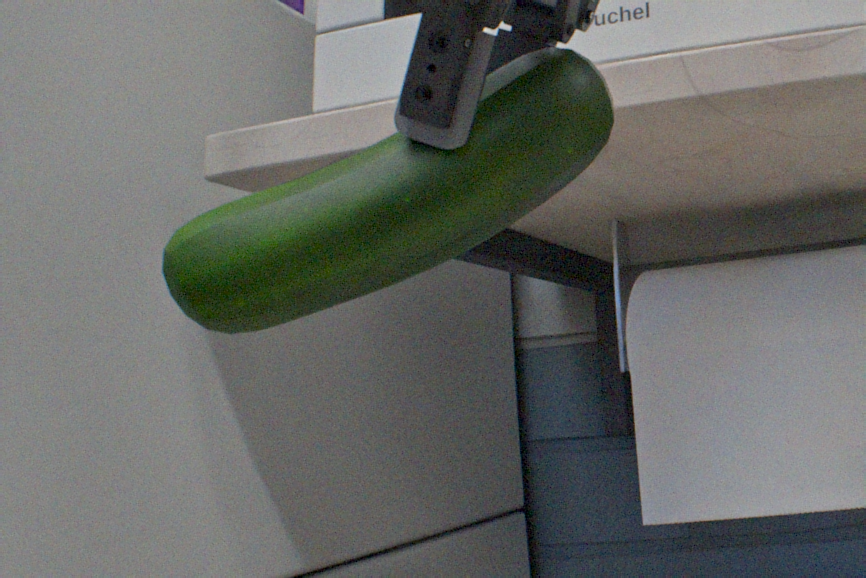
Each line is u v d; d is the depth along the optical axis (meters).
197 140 0.430
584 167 0.283
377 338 0.574
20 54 0.325
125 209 0.378
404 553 0.569
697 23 0.413
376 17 0.433
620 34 0.416
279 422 0.468
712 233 0.683
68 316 0.339
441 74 0.235
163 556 0.371
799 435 0.509
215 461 0.415
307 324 0.504
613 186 0.502
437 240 0.251
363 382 0.552
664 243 0.703
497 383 0.735
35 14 0.333
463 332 0.690
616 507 0.770
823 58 0.368
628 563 0.761
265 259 0.219
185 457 0.396
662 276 0.557
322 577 0.484
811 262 0.545
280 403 0.471
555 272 0.647
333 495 0.505
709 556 0.755
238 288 0.215
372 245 0.237
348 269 0.235
